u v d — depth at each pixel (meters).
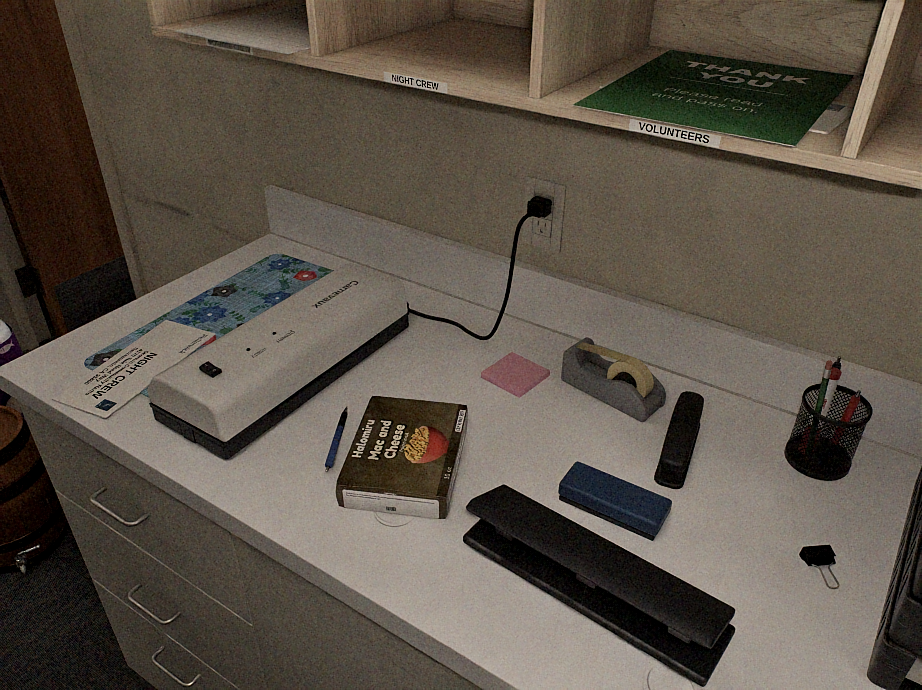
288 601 0.996
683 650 0.761
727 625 0.785
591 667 0.763
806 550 0.868
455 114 1.213
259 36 1.009
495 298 1.314
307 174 1.473
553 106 0.778
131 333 1.260
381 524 0.919
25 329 2.785
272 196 1.522
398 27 1.029
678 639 0.771
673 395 1.131
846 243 0.969
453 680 0.843
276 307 1.152
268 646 1.113
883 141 0.682
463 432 1.017
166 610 1.306
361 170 1.387
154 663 1.391
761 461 1.013
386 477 0.932
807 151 0.662
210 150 1.607
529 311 1.285
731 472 0.996
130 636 1.516
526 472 0.994
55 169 2.635
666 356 1.172
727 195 1.026
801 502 0.952
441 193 1.306
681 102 0.767
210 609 1.179
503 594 0.835
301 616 0.995
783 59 0.904
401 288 1.225
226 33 1.024
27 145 2.530
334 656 0.996
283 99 1.414
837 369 0.949
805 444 0.974
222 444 0.986
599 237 1.170
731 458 1.018
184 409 1.000
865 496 0.961
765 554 0.883
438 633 0.794
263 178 1.553
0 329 2.116
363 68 0.893
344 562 0.871
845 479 0.986
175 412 1.019
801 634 0.795
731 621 0.808
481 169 1.235
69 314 2.859
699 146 1.016
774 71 0.869
